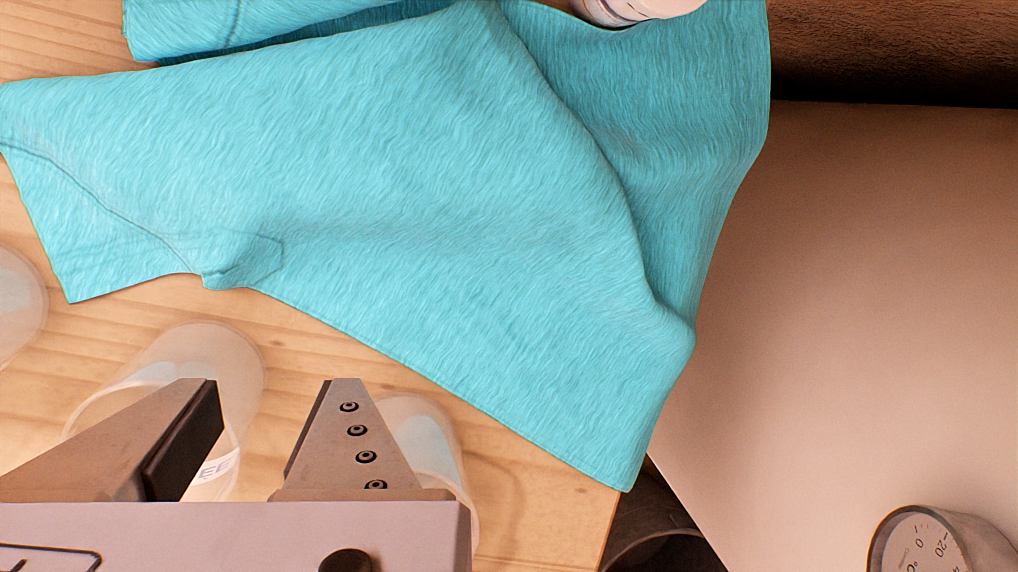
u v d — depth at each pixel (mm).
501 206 328
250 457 380
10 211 333
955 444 391
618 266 356
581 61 357
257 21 306
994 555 333
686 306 404
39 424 358
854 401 471
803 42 873
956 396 404
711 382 646
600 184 329
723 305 660
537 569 425
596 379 398
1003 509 355
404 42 308
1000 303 413
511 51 327
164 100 307
